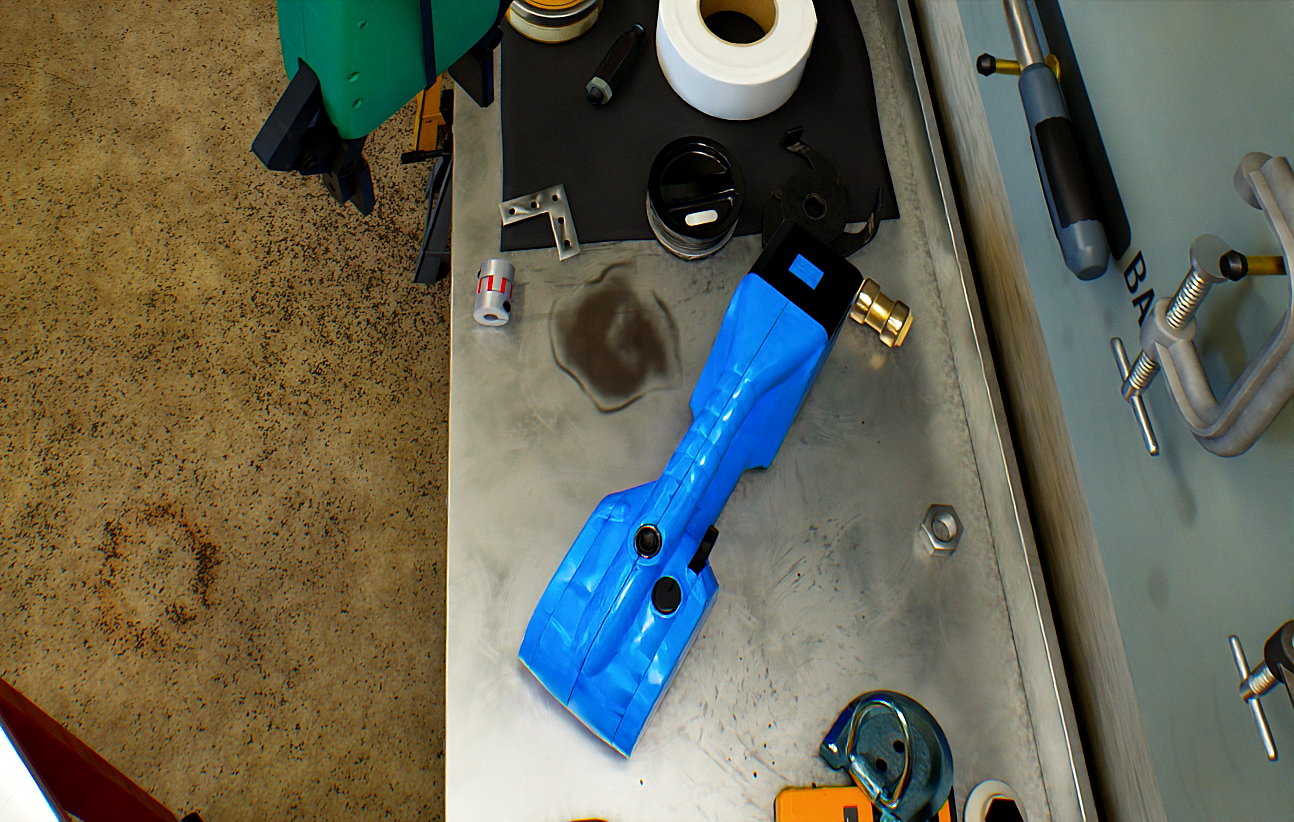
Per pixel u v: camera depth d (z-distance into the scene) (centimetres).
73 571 167.3
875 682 92.6
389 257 198.0
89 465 175.0
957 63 112.0
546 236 108.1
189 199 198.8
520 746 87.1
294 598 169.4
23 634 162.3
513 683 89.3
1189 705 69.1
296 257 196.0
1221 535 65.8
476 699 88.4
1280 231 53.5
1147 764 80.4
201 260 193.6
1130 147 74.7
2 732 87.0
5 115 202.3
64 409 178.6
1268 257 54.3
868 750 88.4
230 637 165.7
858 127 118.8
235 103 209.3
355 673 165.5
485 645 90.4
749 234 111.1
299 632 167.3
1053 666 89.1
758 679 91.6
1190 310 62.4
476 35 60.9
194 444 178.6
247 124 207.4
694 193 107.2
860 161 116.7
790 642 93.3
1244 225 63.3
